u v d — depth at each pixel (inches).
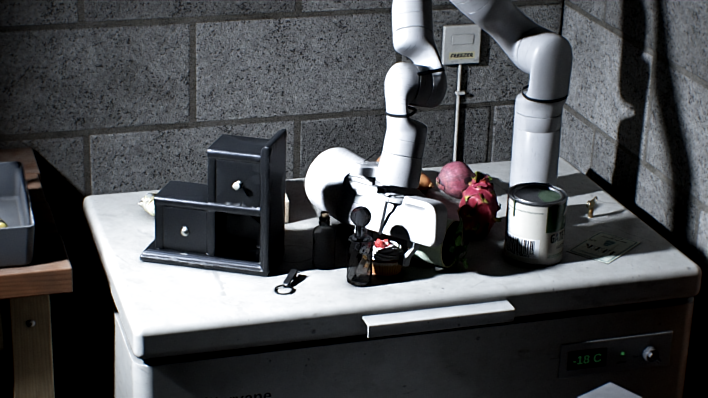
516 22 113.70
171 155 126.09
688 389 116.39
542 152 115.72
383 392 102.51
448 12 128.93
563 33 132.38
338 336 99.86
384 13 127.25
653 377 108.95
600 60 125.97
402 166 101.49
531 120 114.92
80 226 125.96
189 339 96.49
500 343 103.93
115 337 103.91
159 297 99.44
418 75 100.65
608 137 125.87
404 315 100.01
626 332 106.79
